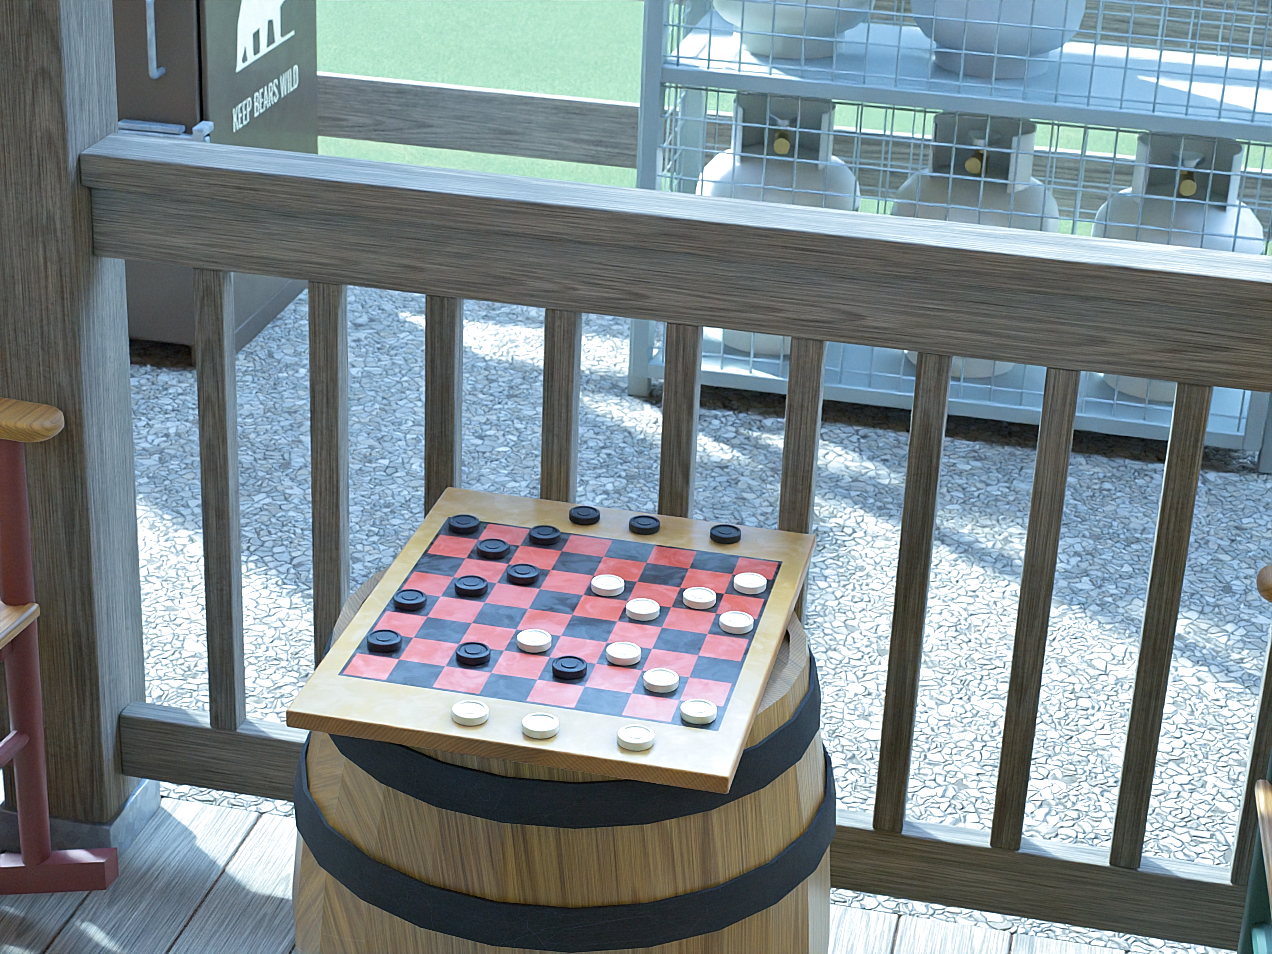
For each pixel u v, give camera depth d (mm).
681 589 2357
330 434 2750
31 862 2846
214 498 2818
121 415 2862
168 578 3729
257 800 3156
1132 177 4751
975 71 4220
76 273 2686
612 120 4940
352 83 5033
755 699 2164
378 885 2180
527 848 2121
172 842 3057
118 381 2841
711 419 4401
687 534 2472
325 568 2822
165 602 3655
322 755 2265
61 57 2581
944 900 2815
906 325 2542
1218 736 3413
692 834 2148
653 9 4157
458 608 2301
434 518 2482
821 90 4151
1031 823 3182
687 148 4255
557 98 4949
